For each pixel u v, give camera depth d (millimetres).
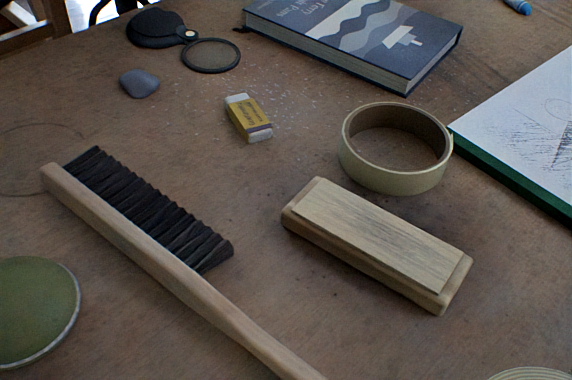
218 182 410
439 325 337
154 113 461
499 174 425
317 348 322
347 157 416
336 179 420
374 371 314
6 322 295
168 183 406
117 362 308
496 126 463
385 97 497
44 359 307
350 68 517
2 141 427
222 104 476
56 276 321
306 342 324
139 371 305
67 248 360
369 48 512
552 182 420
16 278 314
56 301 309
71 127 443
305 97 490
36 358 299
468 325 339
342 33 527
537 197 408
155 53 523
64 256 356
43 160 415
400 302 347
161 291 342
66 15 1648
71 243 363
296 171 424
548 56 564
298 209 371
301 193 386
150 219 363
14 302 304
